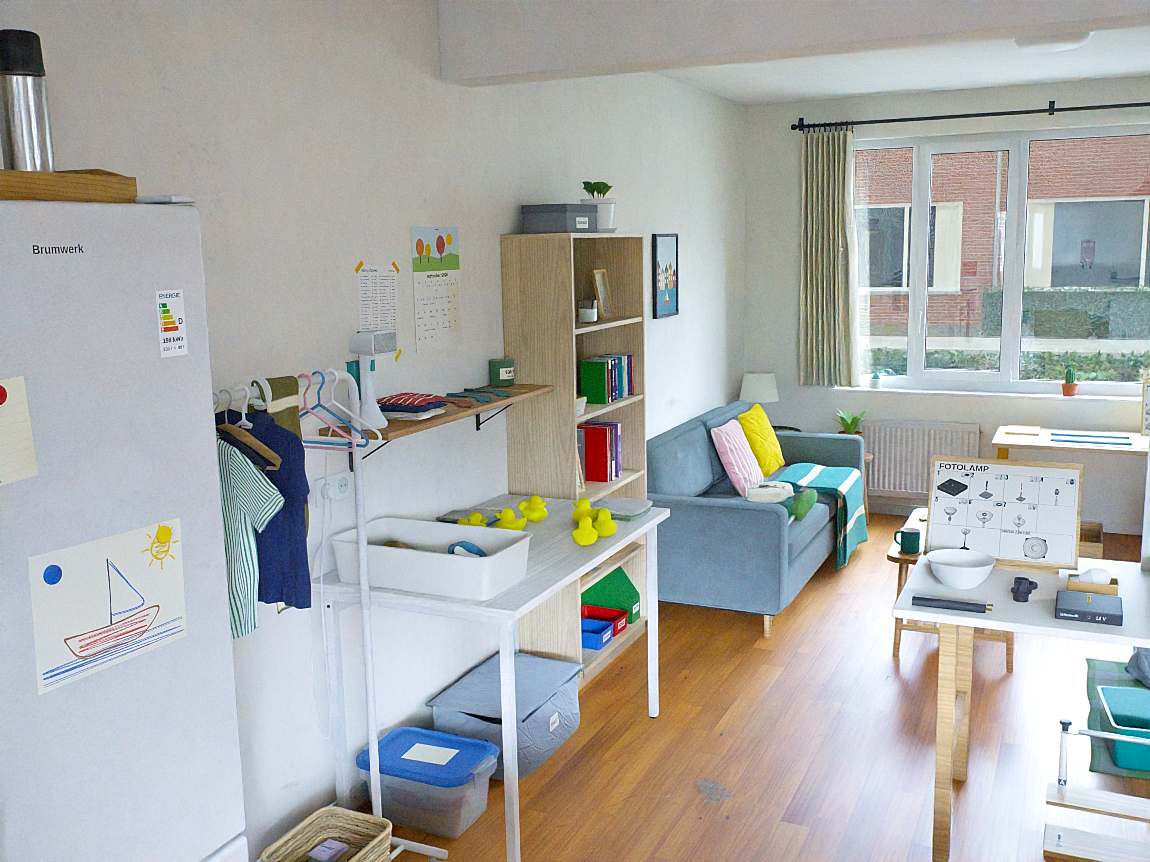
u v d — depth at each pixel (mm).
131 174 2553
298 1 3052
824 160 6672
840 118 6732
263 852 2856
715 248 6557
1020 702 4154
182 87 2682
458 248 3883
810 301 6912
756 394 6840
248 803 3032
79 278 1656
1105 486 6425
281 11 2991
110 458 1726
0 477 1550
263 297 2983
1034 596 3057
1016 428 6358
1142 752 3586
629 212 5311
